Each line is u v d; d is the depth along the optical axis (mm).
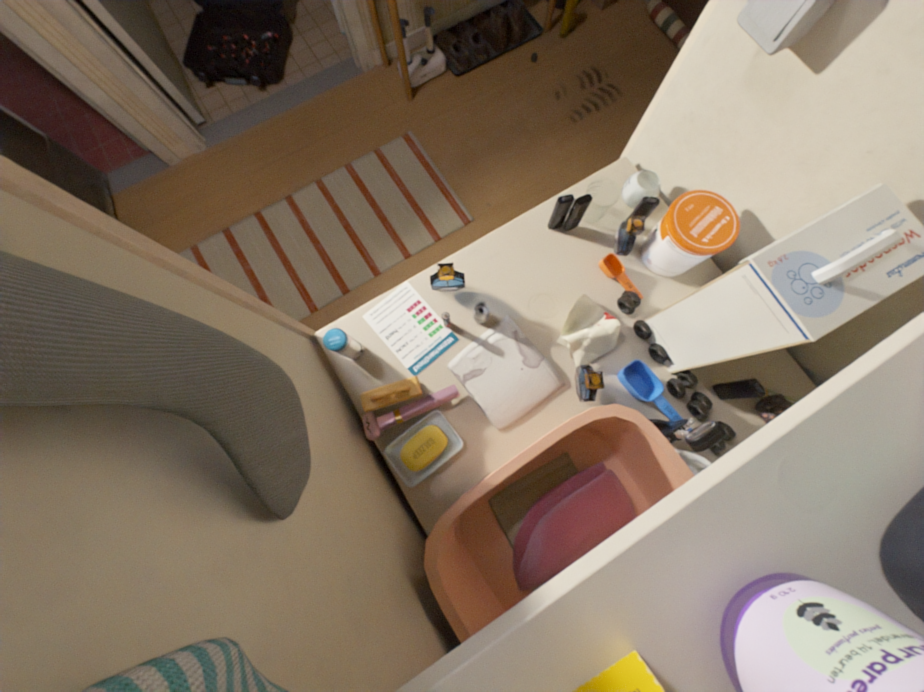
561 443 597
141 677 113
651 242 625
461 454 596
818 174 475
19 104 1765
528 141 1742
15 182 222
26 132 1355
